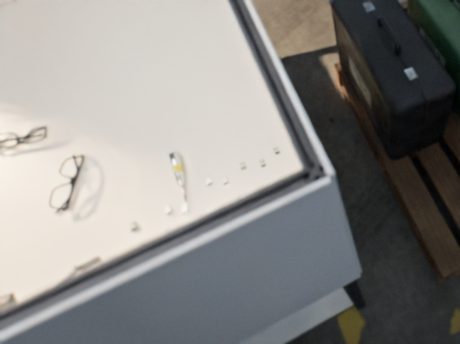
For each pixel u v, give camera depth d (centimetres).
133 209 99.2
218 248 41.2
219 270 46.2
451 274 153.6
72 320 38.2
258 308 68.8
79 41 126.8
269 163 104.8
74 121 112.2
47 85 118.5
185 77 119.2
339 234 57.4
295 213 43.6
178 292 45.5
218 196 100.5
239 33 127.5
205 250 40.1
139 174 103.9
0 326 35.1
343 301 132.8
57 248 94.8
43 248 94.8
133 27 129.5
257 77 118.7
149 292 41.7
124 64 122.0
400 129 142.2
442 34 155.0
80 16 132.3
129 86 117.8
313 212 45.9
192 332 61.1
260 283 57.9
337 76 195.7
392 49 144.5
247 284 55.3
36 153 107.4
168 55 123.4
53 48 125.6
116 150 107.4
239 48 124.4
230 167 104.4
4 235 96.5
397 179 163.3
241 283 53.7
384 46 145.2
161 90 116.9
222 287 51.3
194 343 66.8
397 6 155.2
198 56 123.1
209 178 102.5
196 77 119.1
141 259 37.7
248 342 127.3
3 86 118.6
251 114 112.4
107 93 116.7
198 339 66.0
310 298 83.0
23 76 120.3
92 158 106.4
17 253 94.3
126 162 105.6
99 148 107.8
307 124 44.7
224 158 105.8
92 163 105.6
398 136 146.4
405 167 165.9
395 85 136.6
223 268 46.3
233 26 129.0
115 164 105.4
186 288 45.7
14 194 101.7
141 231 96.5
